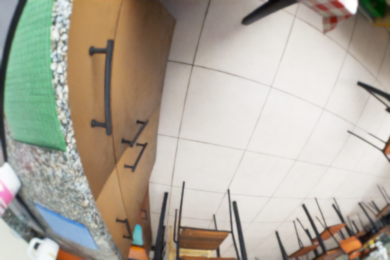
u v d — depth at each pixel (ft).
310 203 5.899
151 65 1.667
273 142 3.997
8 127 0.366
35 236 1.108
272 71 2.987
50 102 0.357
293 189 5.185
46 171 0.530
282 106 3.445
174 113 3.419
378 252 7.922
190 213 5.543
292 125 3.739
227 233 3.700
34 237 1.082
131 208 1.926
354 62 2.727
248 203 5.396
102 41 0.614
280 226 6.776
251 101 3.359
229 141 3.908
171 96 3.199
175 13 2.252
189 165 4.260
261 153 4.174
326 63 2.825
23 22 0.165
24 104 0.329
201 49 2.701
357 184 5.673
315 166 4.632
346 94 3.246
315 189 5.357
